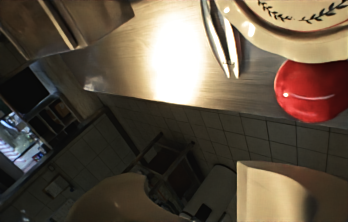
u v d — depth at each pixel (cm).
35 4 27.5
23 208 281.3
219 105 34.3
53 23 28.1
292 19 10.2
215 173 232.1
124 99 281.4
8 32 43.6
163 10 28.3
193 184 279.0
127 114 310.9
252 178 9.5
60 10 24.6
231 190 224.0
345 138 122.3
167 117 241.8
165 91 41.2
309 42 10.8
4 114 705.8
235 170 228.4
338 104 17.1
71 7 24.1
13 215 274.2
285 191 7.6
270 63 24.1
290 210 7.3
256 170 9.2
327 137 129.9
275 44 12.8
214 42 25.9
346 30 9.6
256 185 9.3
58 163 303.9
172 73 36.2
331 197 5.6
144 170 246.7
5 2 33.6
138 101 259.8
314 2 9.0
